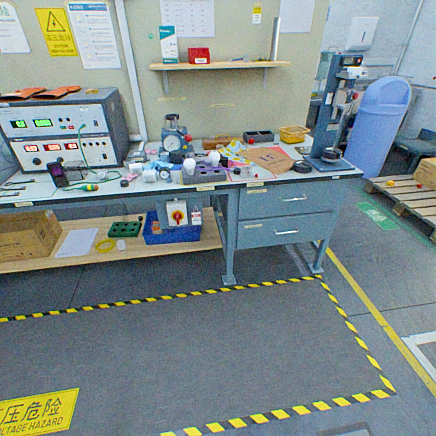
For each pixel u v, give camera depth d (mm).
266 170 1323
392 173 3074
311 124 3492
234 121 1738
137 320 1476
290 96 1696
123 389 1182
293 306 1542
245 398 1146
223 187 1211
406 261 1850
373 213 2366
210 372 1239
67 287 1690
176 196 1246
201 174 1204
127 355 1311
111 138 1277
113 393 1169
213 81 1569
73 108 1167
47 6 1251
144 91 1542
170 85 1545
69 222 1970
